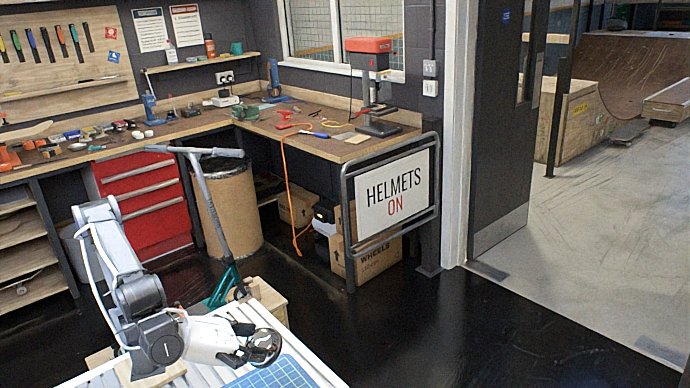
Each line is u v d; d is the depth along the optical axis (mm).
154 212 3126
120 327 1014
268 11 3616
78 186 3348
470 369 2168
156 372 1081
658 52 6716
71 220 3276
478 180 2751
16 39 2819
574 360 2170
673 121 4960
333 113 3162
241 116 3118
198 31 3587
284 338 1195
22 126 3023
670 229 3165
